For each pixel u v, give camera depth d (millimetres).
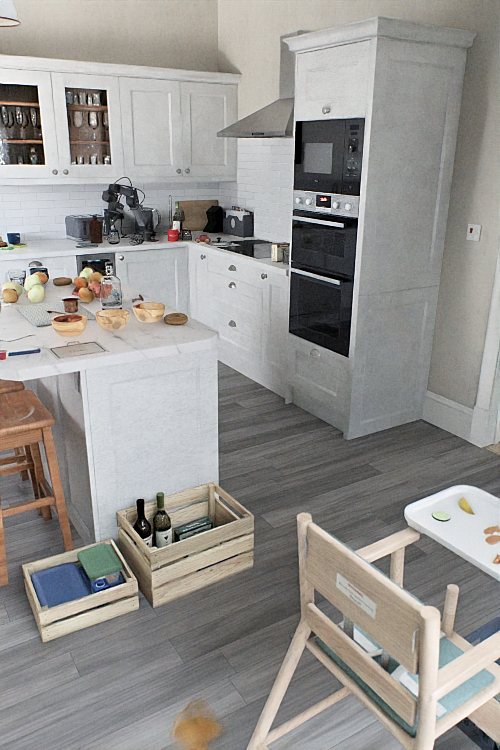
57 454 2829
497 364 3419
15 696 1928
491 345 3414
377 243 3323
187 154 5071
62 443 2698
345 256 3384
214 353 2519
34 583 2276
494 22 3077
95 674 2012
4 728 1821
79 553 2370
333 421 3832
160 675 2011
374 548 1474
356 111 3120
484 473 3300
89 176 4712
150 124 4846
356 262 3319
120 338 2430
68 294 3147
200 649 2117
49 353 2243
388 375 3687
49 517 2838
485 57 3153
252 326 4371
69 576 2322
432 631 1027
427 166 3345
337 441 3643
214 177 5264
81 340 2399
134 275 4850
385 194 3248
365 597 1164
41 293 2949
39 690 1950
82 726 1830
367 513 2923
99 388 2296
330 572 1246
